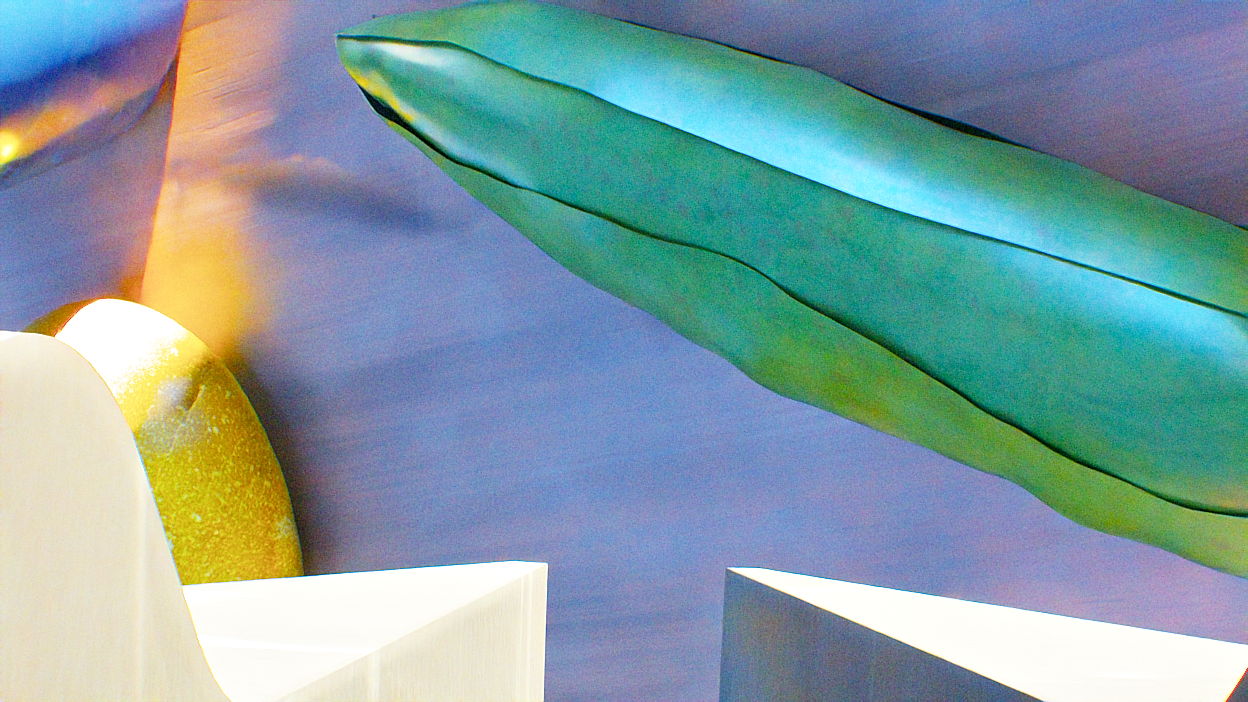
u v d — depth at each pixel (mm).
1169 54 289
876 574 332
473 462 371
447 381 370
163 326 388
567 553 364
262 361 392
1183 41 288
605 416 353
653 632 358
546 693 374
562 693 372
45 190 413
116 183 402
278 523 384
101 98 371
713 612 351
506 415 365
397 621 70
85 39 358
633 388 349
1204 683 61
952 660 65
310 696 54
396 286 371
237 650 59
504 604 88
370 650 61
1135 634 75
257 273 388
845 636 78
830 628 80
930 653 66
